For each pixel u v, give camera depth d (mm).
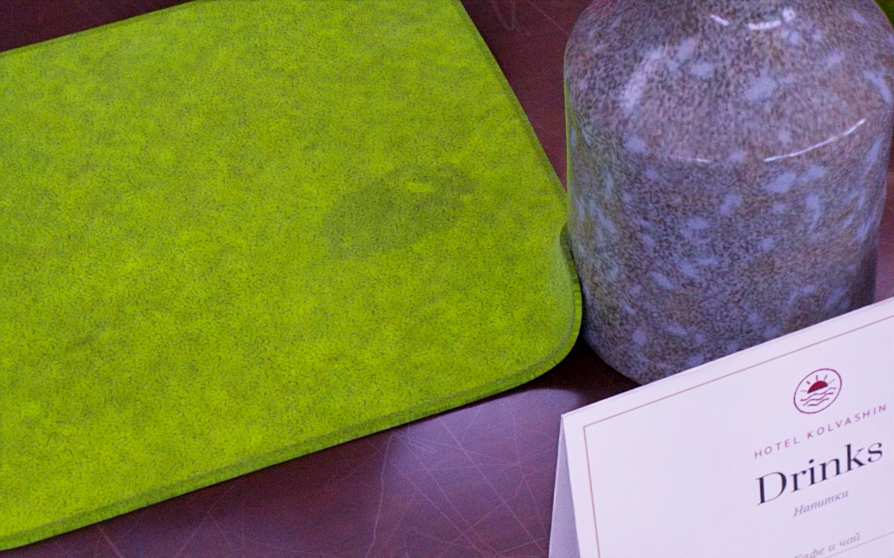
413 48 783
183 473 651
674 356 650
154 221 728
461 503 640
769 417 413
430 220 721
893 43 615
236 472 651
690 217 605
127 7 812
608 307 655
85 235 725
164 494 646
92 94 775
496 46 784
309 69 778
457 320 688
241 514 642
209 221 726
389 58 779
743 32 589
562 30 788
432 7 798
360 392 670
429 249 711
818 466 426
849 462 429
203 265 712
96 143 757
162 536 638
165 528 640
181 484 649
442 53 780
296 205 728
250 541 635
